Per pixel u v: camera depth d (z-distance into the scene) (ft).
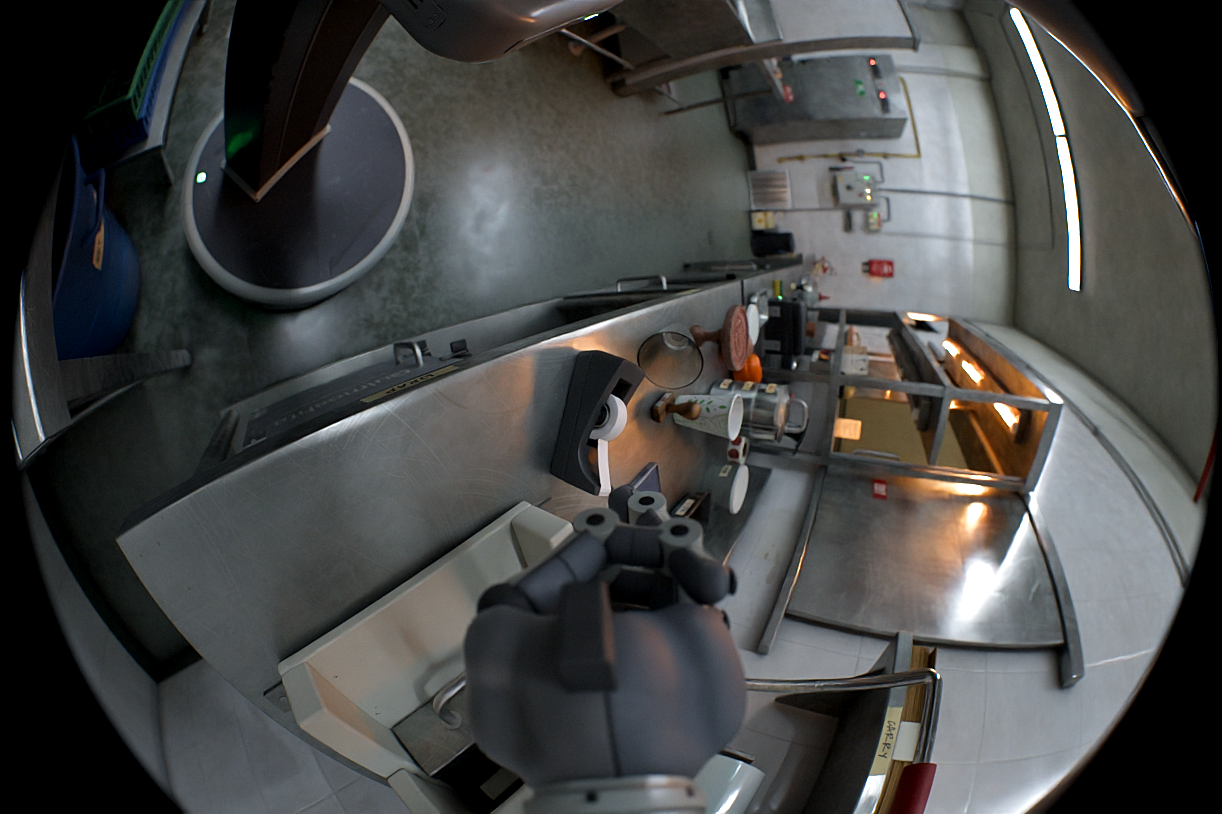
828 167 10.680
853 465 2.993
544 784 0.212
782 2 2.983
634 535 0.520
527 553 1.105
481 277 3.981
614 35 4.731
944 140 7.311
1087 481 1.520
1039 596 0.992
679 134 7.515
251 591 0.470
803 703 1.259
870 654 1.449
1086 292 3.240
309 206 1.714
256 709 0.952
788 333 3.579
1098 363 2.977
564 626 0.280
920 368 3.236
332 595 0.658
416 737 0.651
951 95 6.158
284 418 1.363
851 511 2.558
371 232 2.164
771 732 1.210
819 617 1.746
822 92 7.831
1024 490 1.834
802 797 0.789
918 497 2.447
